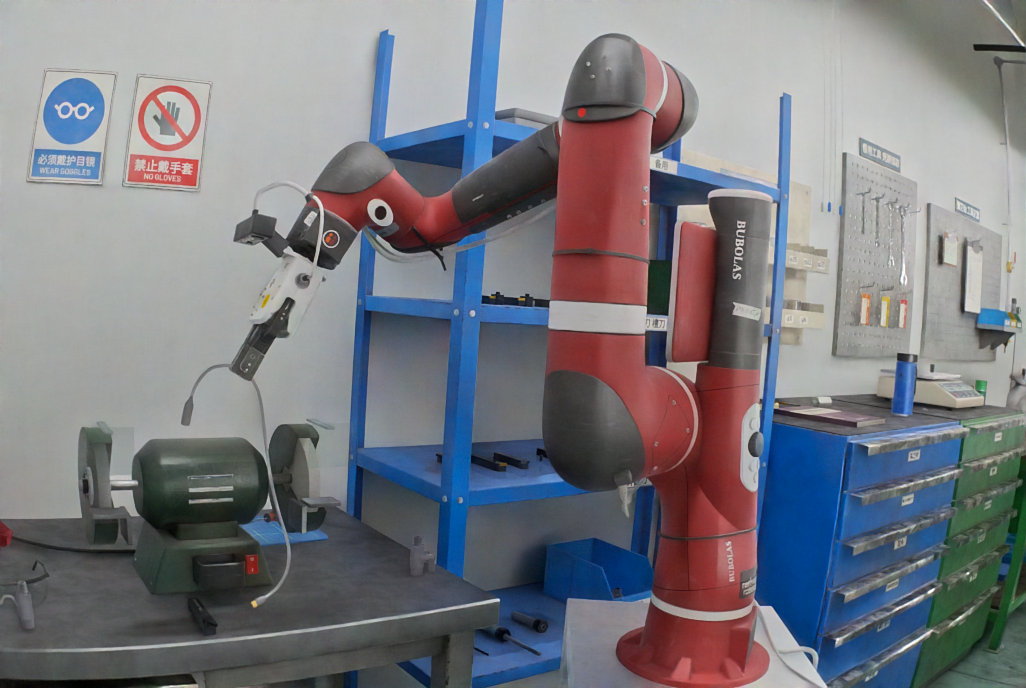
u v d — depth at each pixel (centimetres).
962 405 255.6
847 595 187.1
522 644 166.1
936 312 331.0
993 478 253.1
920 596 216.9
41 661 86.0
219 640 101.3
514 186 112.8
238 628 105.7
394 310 162.1
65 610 100.3
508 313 148.4
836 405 251.5
